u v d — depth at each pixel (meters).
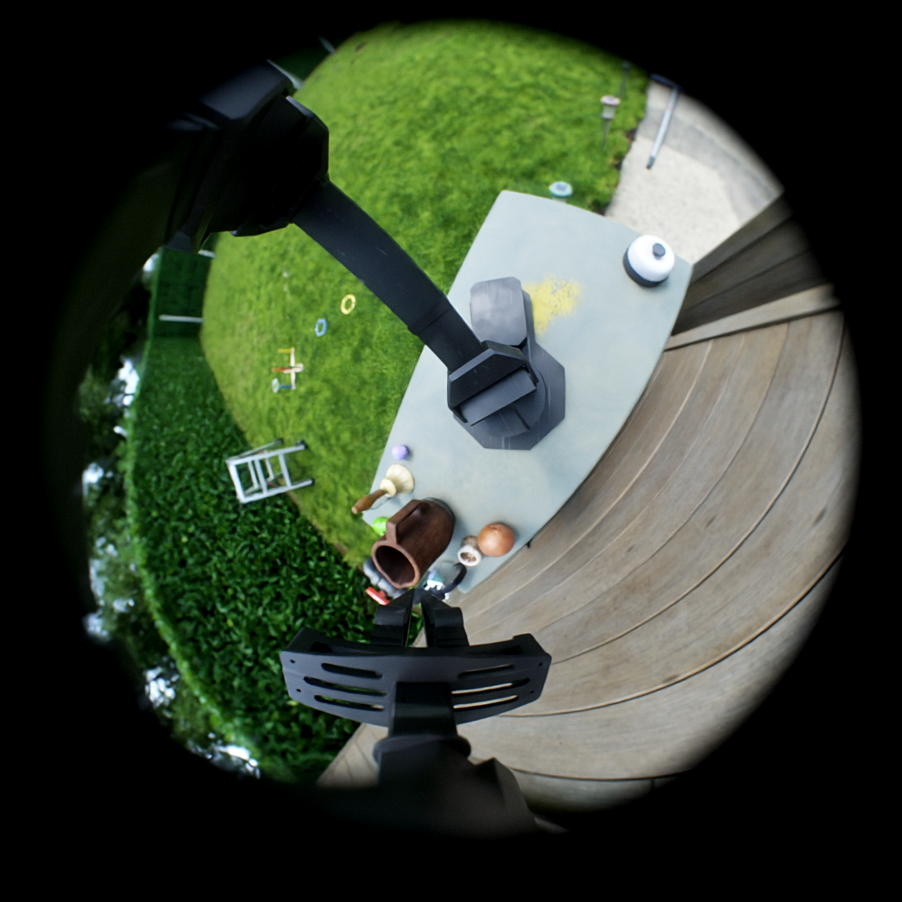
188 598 0.761
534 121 0.423
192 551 1.096
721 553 0.126
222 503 1.734
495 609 0.705
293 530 2.055
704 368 0.290
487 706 0.058
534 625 0.437
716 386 0.243
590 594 0.350
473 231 0.863
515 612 0.571
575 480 0.328
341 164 0.994
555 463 0.338
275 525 2.002
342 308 1.334
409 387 0.427
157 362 2.592
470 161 0.693
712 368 0.261
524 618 0.502
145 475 1.197
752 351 0.143
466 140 0.642
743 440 0.153
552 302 0.280
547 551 0.684
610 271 0.223
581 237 0.224
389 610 0.105
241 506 1.874
